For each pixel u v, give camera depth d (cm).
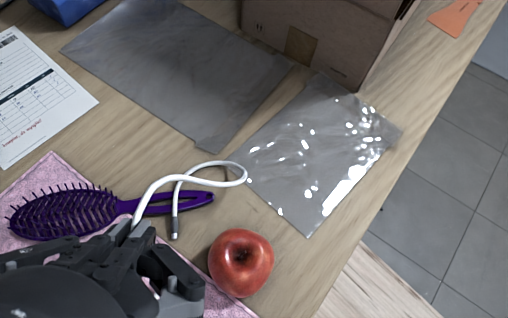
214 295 43.4
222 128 54.4
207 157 52.1
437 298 133.8
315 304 44.2
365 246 101.3
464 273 138.6
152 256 24.0
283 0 54.1
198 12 64.9
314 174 52.0
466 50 65.2
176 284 21.0
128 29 62.0
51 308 13.8
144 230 27.9
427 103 59.2
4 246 44.3
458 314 131.8
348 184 51.7
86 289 15.6
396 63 62.7
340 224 48.9
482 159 162.1
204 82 58.0
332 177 52.0
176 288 21.1
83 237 45.4
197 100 56.4
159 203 48.5
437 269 138.6
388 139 55.6
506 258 142.4
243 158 52.4
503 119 173.0
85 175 49.6
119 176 49.9
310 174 52.0
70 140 51.8
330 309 93.3
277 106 56.9
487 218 149.5
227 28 63.6
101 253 23.9
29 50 58.4
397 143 55.3
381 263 99.5
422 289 134.9
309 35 56.1
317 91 58.8
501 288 137.1
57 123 52.8
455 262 140.3
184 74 58.5
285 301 44.1
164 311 19.5
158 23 63.1
